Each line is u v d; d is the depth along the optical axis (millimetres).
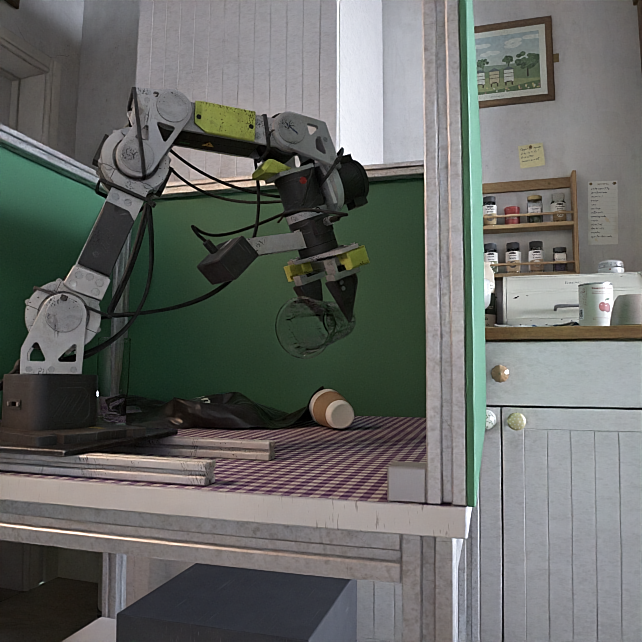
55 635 1792
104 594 1392
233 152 791
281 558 485
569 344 1288
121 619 886
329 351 1347
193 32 1655
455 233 460
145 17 1708
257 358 1392
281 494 483
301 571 480
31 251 1216
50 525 557
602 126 1859
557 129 1899
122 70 2431
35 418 612
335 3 1532
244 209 1432
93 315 661
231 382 1404
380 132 2010
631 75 1845
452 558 450
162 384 1452
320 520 469
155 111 695
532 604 1266
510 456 1305
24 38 2209
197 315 1442
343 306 776
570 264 1856
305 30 1551
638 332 1239
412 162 1301
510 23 1956
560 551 1258
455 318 454
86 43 2501
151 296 1481
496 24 1969
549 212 1819
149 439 669
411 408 1287
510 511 1295
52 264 1275
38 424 612
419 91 2047
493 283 1641
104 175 689
